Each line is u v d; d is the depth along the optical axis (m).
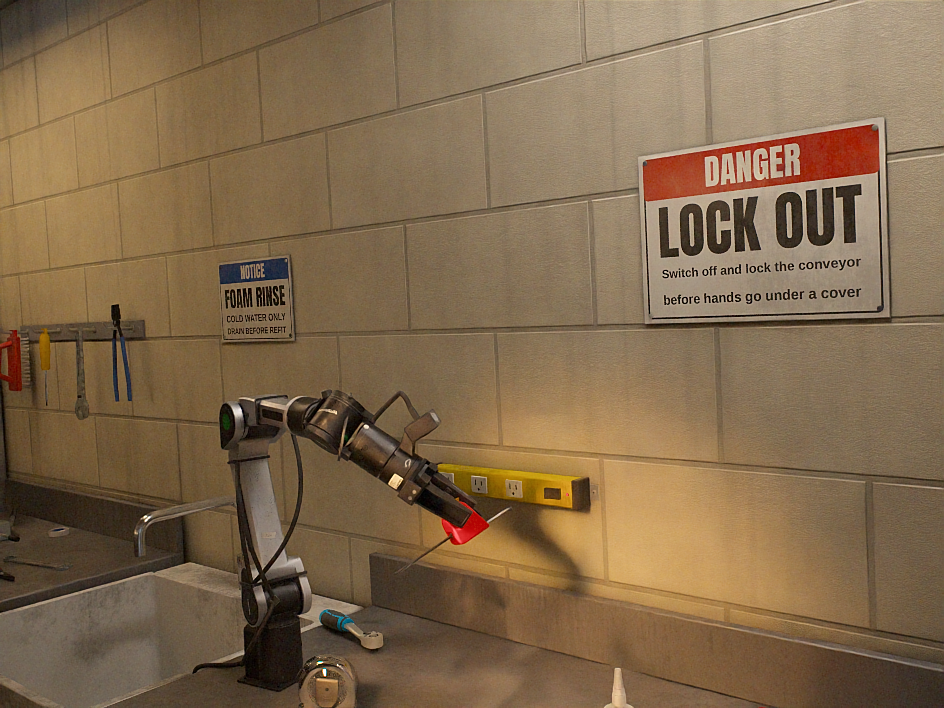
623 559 1.454
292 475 1.986
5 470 2.915
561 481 1.478
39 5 2.584
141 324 2.337
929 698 1.132
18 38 2.681
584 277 1.465
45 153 2.621
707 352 1.336
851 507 1.217
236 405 1.433
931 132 1.124
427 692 1.373
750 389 1.298
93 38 2.404
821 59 1.203
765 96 1.255
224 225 2.085
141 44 2.257
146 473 2.381
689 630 1.341
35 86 2.633
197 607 2.043
